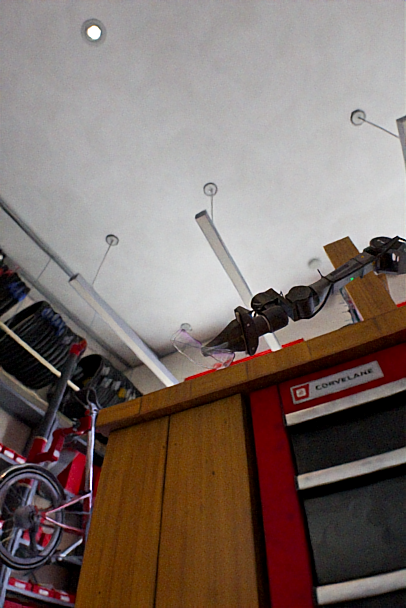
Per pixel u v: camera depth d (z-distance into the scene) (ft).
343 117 8.518
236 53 7.485
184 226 10.597
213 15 6.933
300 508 1.188
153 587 1.185
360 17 6.926
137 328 13.702
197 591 1.111
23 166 9.070
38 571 8.293
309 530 1.131
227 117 8.482
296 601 0.960
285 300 2.797
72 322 13.334
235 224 10.615
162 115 8.390
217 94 8.100
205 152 9.076
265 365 1.663
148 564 1.265
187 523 1.329
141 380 14.541
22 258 11.168
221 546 1.200
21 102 7.942
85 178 9.422
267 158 9.241
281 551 1.100
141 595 1.179
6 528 4.989
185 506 1.390
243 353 12.800
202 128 8.648
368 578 0.887
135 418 1.857
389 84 7.936
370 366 1.457
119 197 9.861
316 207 10.308
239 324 2.596
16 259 11.183
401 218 10.635
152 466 1.623
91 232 10.617
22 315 10.562
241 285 8.263
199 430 1.651
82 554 9.398
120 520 1.476
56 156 8.949
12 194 9.610
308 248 11.335
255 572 1.081
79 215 10.197
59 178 9.377
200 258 11.453
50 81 7.675
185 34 7.180
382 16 6.880
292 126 8.671
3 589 6.253
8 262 11.146
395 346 1.470
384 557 0.957
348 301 6.231
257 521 1.270
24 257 11.144
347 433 1.326
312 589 0.933
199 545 1.239
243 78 7.864
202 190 9.813
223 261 7.835
